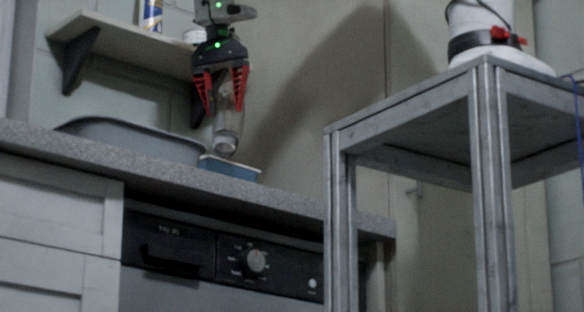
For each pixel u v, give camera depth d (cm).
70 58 285.7
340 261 201.6
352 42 282.1
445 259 266.3
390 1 275.6
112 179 217.4
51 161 210.1
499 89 182.8
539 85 188.9
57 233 207.4
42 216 207.3
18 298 200.4
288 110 294.8
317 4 295.4
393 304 253.2
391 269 255.9
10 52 293.3
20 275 200.9
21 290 201.2
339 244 202.4
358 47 280.1
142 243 221.1
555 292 286.4
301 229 248.1
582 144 211.4
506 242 174.9
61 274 205.8
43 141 205.6
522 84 186.5
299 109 291.6
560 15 304.2
